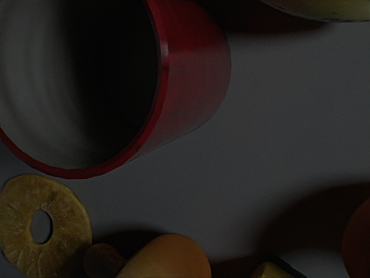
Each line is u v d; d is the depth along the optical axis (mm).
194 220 239
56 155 164
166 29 131
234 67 216
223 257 236
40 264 277
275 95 211
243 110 218
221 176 228
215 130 225
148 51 225
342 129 202
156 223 248
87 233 260
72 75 210
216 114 224
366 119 198
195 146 231
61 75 202
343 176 206
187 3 168
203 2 217
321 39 199
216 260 238
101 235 263
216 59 183
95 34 219
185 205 239
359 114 199
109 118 221
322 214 212
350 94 199
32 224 282
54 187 263
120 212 256
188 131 197
